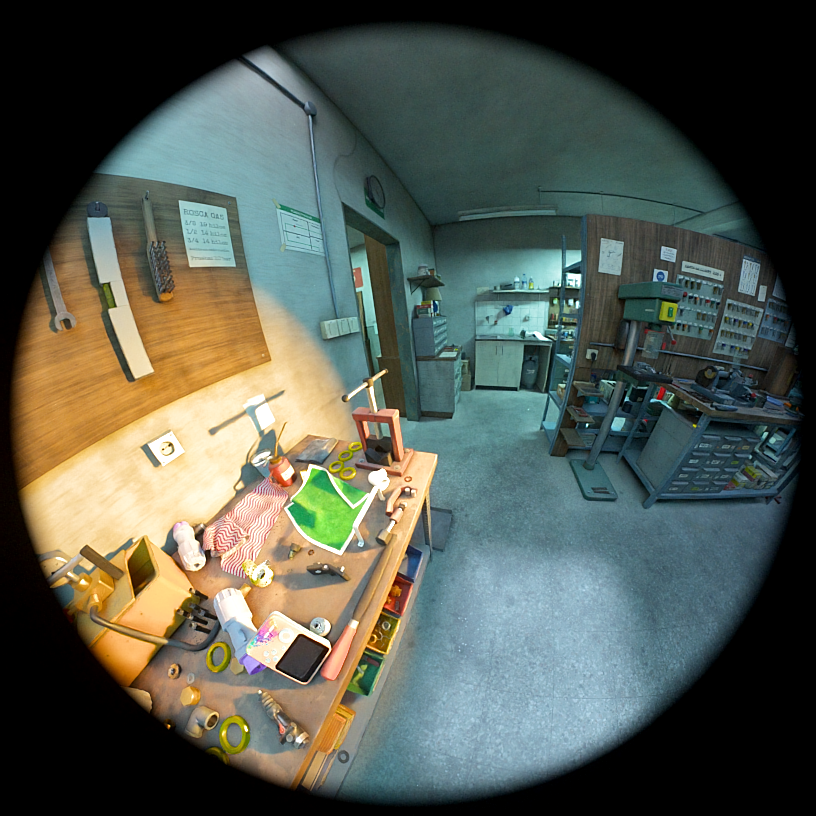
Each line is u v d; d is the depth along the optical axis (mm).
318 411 934
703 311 609
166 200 205
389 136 831
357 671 459
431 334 2075
